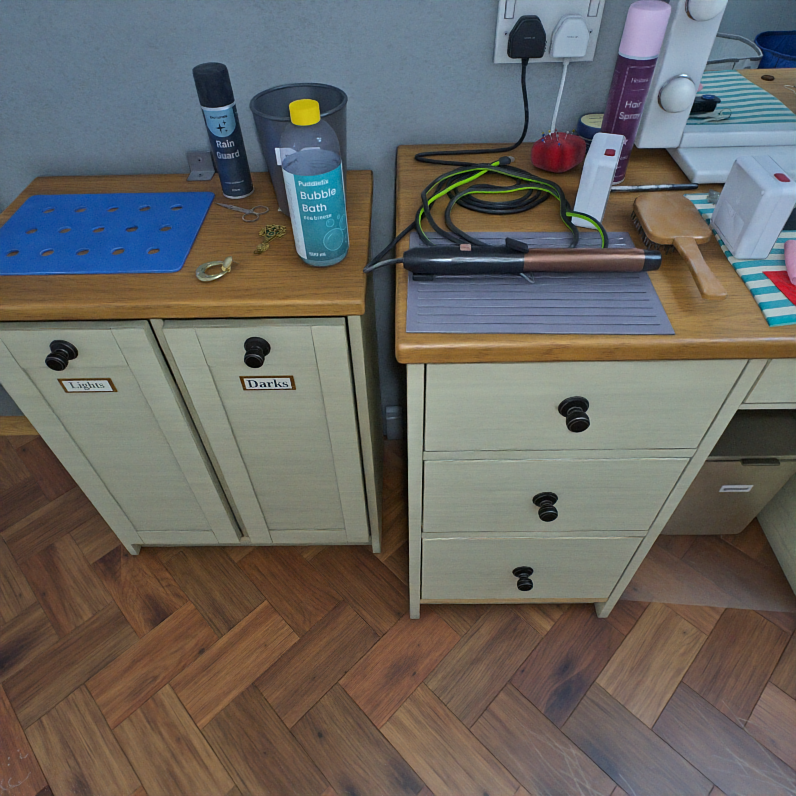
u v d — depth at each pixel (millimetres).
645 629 1124
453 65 844
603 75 854
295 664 1093
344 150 801
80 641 1132
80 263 769
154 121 905
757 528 1271
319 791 952
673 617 1139
